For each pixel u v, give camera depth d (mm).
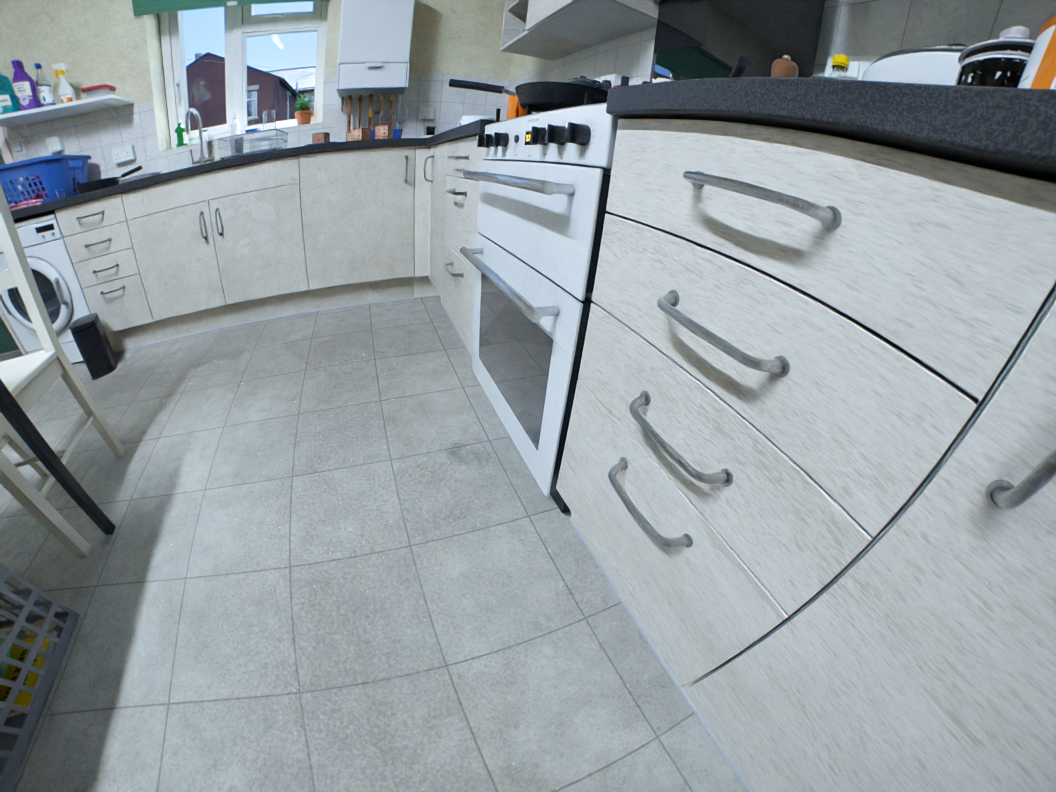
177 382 1202
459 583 748
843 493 243
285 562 705
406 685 538
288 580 669
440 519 889
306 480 924
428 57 1683
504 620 685
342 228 1650
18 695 234
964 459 145
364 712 474
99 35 755
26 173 732
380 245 1786
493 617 689
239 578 634
